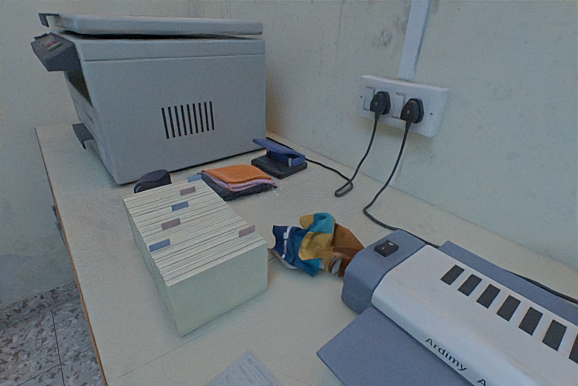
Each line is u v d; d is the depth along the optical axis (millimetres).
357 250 475
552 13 417
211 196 470
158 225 400
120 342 344
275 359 333
